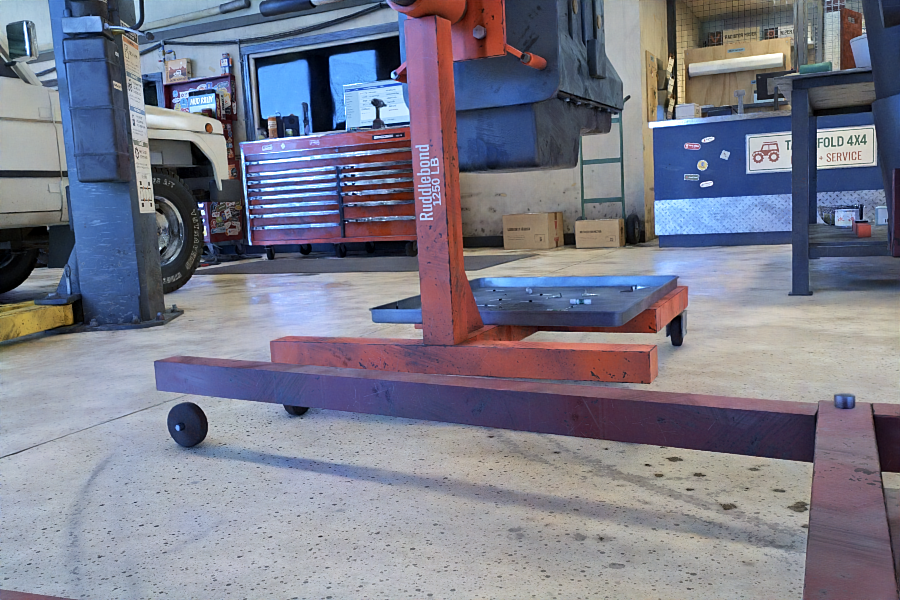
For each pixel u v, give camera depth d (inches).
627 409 44.10
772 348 90.03
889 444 37.98
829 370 78.28
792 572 38.52
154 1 349.39
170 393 84.75
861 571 23.08
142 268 138.46
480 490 51.62
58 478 58.88
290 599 38.69
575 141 82.85
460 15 64.98
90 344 121.00
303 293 175.27
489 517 47.20
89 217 136.16
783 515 45.11
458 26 67.05
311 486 54.15
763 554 40.54
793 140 127.35
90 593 40.50
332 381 54.73
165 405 79.54
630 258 215.85
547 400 46.54
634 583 38.33
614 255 228.60
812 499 28.48
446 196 62.79
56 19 132.09
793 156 127.66
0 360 111.36
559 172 284.51
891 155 25.32
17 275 219.44
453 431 65.03
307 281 202.88
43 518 51.11
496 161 74.28
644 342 97.77
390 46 404.99
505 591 38.27
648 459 55.67
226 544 45.51
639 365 58.08
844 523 26.33
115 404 81.18
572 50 80.39
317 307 149.65
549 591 38.03
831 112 182.32
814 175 183.72
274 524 47.99
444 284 63.76
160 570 42.66
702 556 40.71
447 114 62.92
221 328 129.79
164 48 350.84
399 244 315.02
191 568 42.69
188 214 195.91
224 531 47.37
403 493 51.87
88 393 87.03
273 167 286.87
